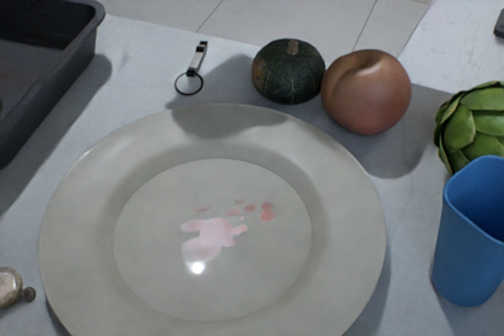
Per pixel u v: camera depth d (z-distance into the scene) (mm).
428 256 444
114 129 549
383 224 440
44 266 419
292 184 488
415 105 564
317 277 416
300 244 448
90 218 455
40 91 510
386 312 412
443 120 457
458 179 373
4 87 595
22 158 525
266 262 437
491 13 834
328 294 403
